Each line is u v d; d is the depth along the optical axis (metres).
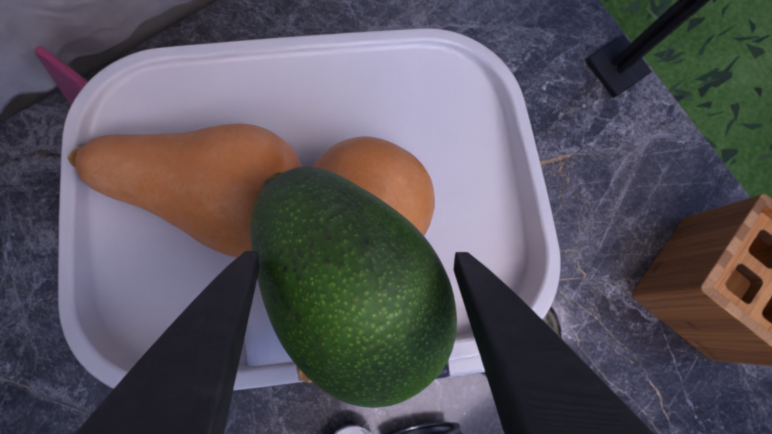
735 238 0.570
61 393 0.611
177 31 0.690
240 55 0.340
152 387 0.140
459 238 0.336
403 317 0.191
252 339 0.321
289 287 0.196
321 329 0.190
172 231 0.322
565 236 0.691
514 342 0.162
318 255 0.194
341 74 0.347
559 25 0.737
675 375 0.674
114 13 0.630
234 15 0.700
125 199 0.293
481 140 0.348
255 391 0.629
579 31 0.739
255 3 0.705
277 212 0.211
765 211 0.588
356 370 0.192
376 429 0.634
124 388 0.139
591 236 0.694
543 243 0.317
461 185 0.342
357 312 0.188
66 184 0.305
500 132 0.350
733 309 0.557
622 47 0.727
